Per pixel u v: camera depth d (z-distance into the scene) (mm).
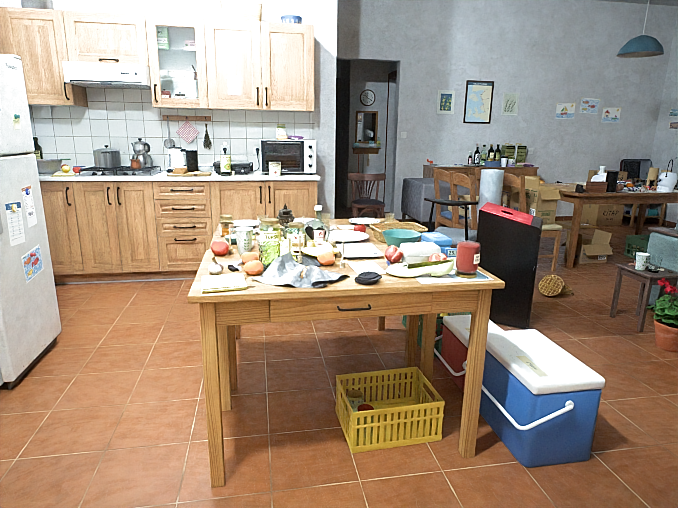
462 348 2306
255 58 3828
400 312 1633
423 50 6026
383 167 7459
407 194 5592
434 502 1626
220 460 1653
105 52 3630
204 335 1523
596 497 1660
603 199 4404
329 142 4437
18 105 2366
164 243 3835
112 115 4037
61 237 3681
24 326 2360
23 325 2350
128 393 2265
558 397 1735
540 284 3759
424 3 5881
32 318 2445
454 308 1677
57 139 4008
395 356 2684
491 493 1671
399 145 6289
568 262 4527
